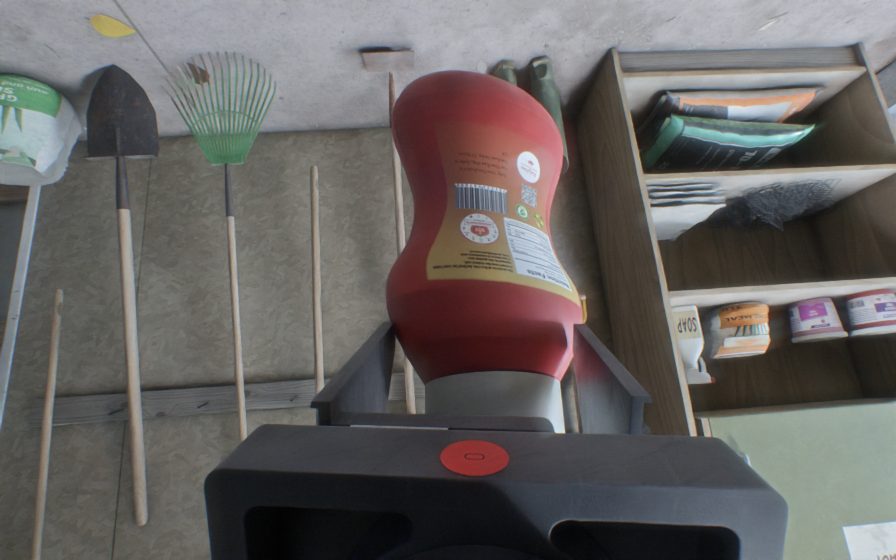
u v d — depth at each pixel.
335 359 1.644
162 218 1.749
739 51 1.608
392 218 1.793
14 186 2.008
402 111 0.211
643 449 0.088
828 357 1.718
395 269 0.182
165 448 1.540
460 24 1.420
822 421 1.268
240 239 1.742
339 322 1.679
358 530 0.097
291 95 1.671
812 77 1.606
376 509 0.081
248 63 1.505
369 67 1.526
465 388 0.162
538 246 0.198
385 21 1.387
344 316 1.685
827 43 1.618
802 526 1.195
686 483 0.076
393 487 0.080
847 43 1.625
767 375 1.689
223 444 1.552
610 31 1.492
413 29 1.425
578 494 0.077
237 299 1.472
